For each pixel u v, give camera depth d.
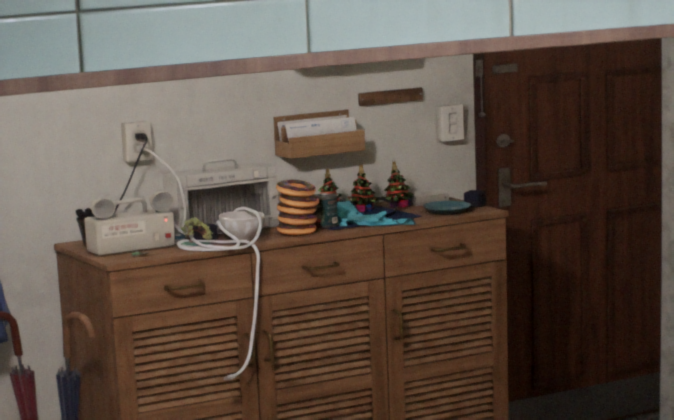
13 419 5.323
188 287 5.042
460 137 5.818
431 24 1.282
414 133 5.779
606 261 6.237
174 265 5.053
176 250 5.118
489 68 5.862
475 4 1.296
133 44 1.180
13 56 1.143
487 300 5.586
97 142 5.282
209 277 5.111
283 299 5.236
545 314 6.158
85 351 5.198
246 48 1.218
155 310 5.052
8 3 1.135
